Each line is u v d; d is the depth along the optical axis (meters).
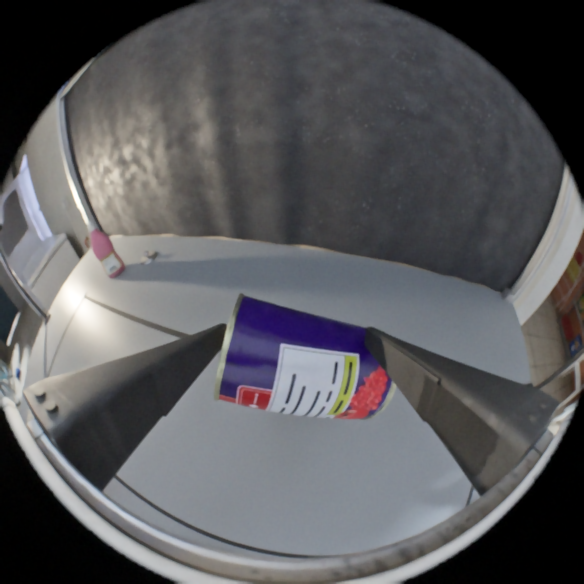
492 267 0.431
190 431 0.293
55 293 0.790
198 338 0.092
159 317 0.447
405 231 0.466
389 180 0.376
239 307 0.120
